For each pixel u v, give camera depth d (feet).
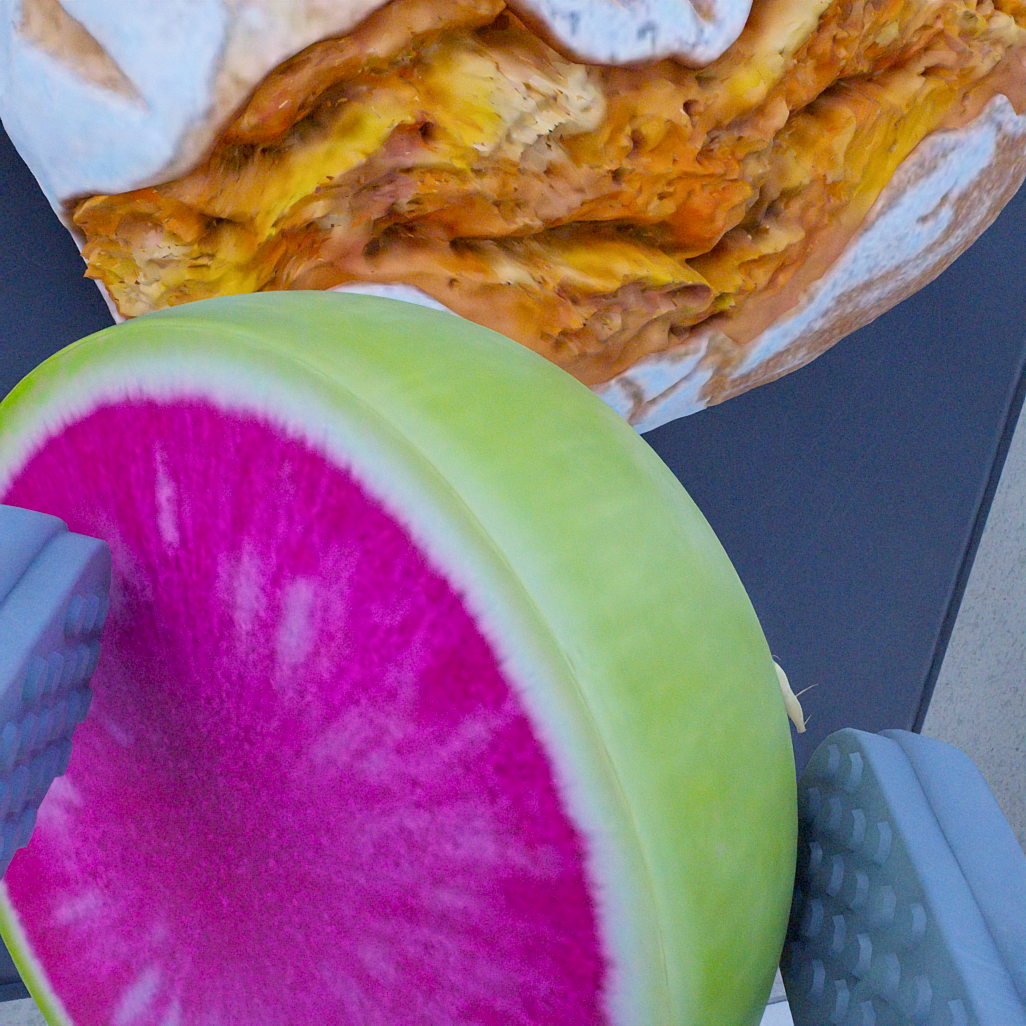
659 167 0.738
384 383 0.285
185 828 0.355
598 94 0.701
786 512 1.213
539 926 0.284
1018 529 6.295
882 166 0.827
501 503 0.273
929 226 0.873
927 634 1.388
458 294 0.715
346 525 0.292
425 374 0.292
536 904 0.283
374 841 0.310
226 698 0.332
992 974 0.262
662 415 0.860
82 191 0.679
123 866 0.377
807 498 1.222
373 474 0.284
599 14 0.683
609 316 0.756
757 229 0.810
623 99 0.715
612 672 0.268
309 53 0.646
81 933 0.399
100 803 0.377
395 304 0.327
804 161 0.802
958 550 1.373
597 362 0.778
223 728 0.335
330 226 0.682
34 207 0.797
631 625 0.275
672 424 1.109
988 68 0.830
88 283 0.827
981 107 0.857
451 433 0.280
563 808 0.272
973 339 1.276
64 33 0.651
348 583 0.296
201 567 0.326
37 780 0.301
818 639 1.293
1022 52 0.851
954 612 1.421
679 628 0.286
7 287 0.803
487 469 0.277
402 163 0.666
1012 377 1.331
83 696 0.341
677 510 0.314
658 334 0.798
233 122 0.649
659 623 0.281
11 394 0.359
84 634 0.327
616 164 0.719
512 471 0.279
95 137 0.654
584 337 0.762
